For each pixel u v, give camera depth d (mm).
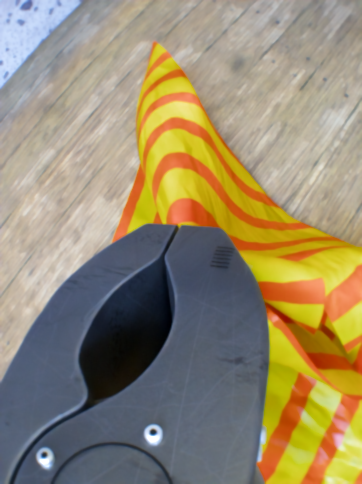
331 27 416
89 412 82
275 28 432
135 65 462
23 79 505
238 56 432
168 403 83
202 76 435
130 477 70
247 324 98
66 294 113
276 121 399
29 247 429
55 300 111
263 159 392
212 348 93
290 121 396
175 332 98
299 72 409
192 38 454
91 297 111
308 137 387
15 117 488
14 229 440
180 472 70
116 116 447
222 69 432
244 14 448
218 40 444
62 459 74
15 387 88
